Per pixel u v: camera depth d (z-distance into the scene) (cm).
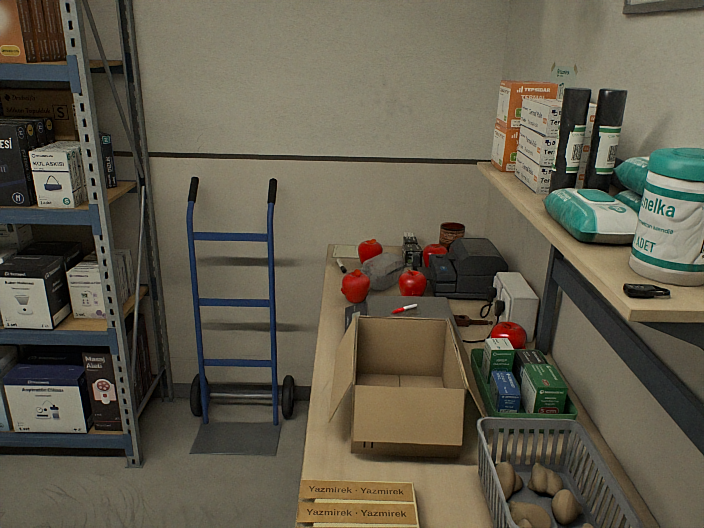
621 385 126.6
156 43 227.6
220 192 249.8
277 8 222.9
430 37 226.6
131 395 229.9
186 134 240.7
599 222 88.6
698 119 100.8
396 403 119.3
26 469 238.7
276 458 248.3
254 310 270.6
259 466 243.4
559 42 168.9
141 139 236.9
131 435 235.7
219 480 235.2
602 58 139.8
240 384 285.8
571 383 154.4
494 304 190.7
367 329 150.4
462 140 241.3
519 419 118.0
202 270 263.2
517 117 135.8
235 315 271.6
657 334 112.4
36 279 213.2
